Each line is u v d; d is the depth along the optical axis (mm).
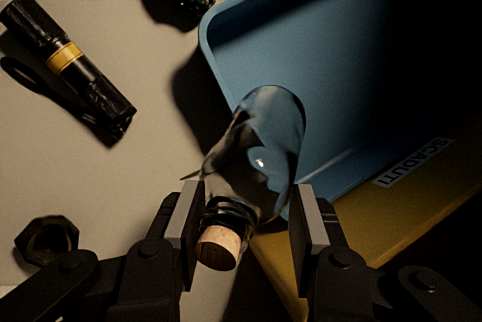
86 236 272
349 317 59
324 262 79
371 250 231
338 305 67
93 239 275
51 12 226
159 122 270
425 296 70
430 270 77
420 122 339
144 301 64
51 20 211
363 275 75
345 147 340
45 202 254
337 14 300
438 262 442
